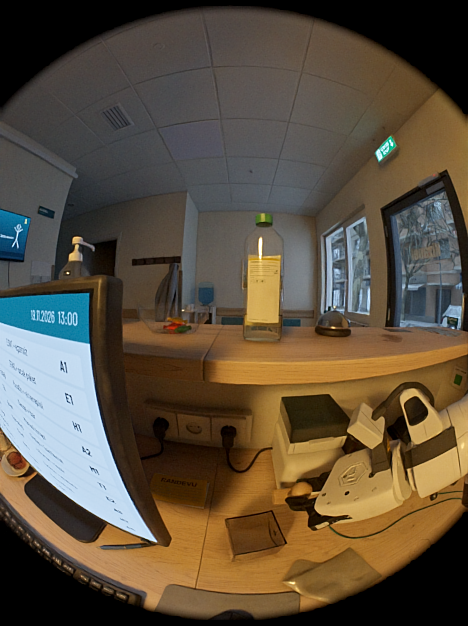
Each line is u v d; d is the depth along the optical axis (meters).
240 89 0.710
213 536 0.170
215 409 0.428
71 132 0.732
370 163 1.220
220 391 0.431
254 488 0.299
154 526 0.092
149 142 1.285
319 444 0.273
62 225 2.603
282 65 0.410
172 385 0.437
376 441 0.106
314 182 1.995
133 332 0.349
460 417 0.052
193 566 0.093
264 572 0.079
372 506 0.073
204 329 0.416
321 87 0.537
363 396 0.413
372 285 1.629
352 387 0.412
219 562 0.108
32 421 0.101
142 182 2.050
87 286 0.088
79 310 0.088
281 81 0.577
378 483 0.090
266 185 2.258
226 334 0.369
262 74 0.532
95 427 0.089
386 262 1.367
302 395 0.421
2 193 0.483
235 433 0.388
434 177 0.498
